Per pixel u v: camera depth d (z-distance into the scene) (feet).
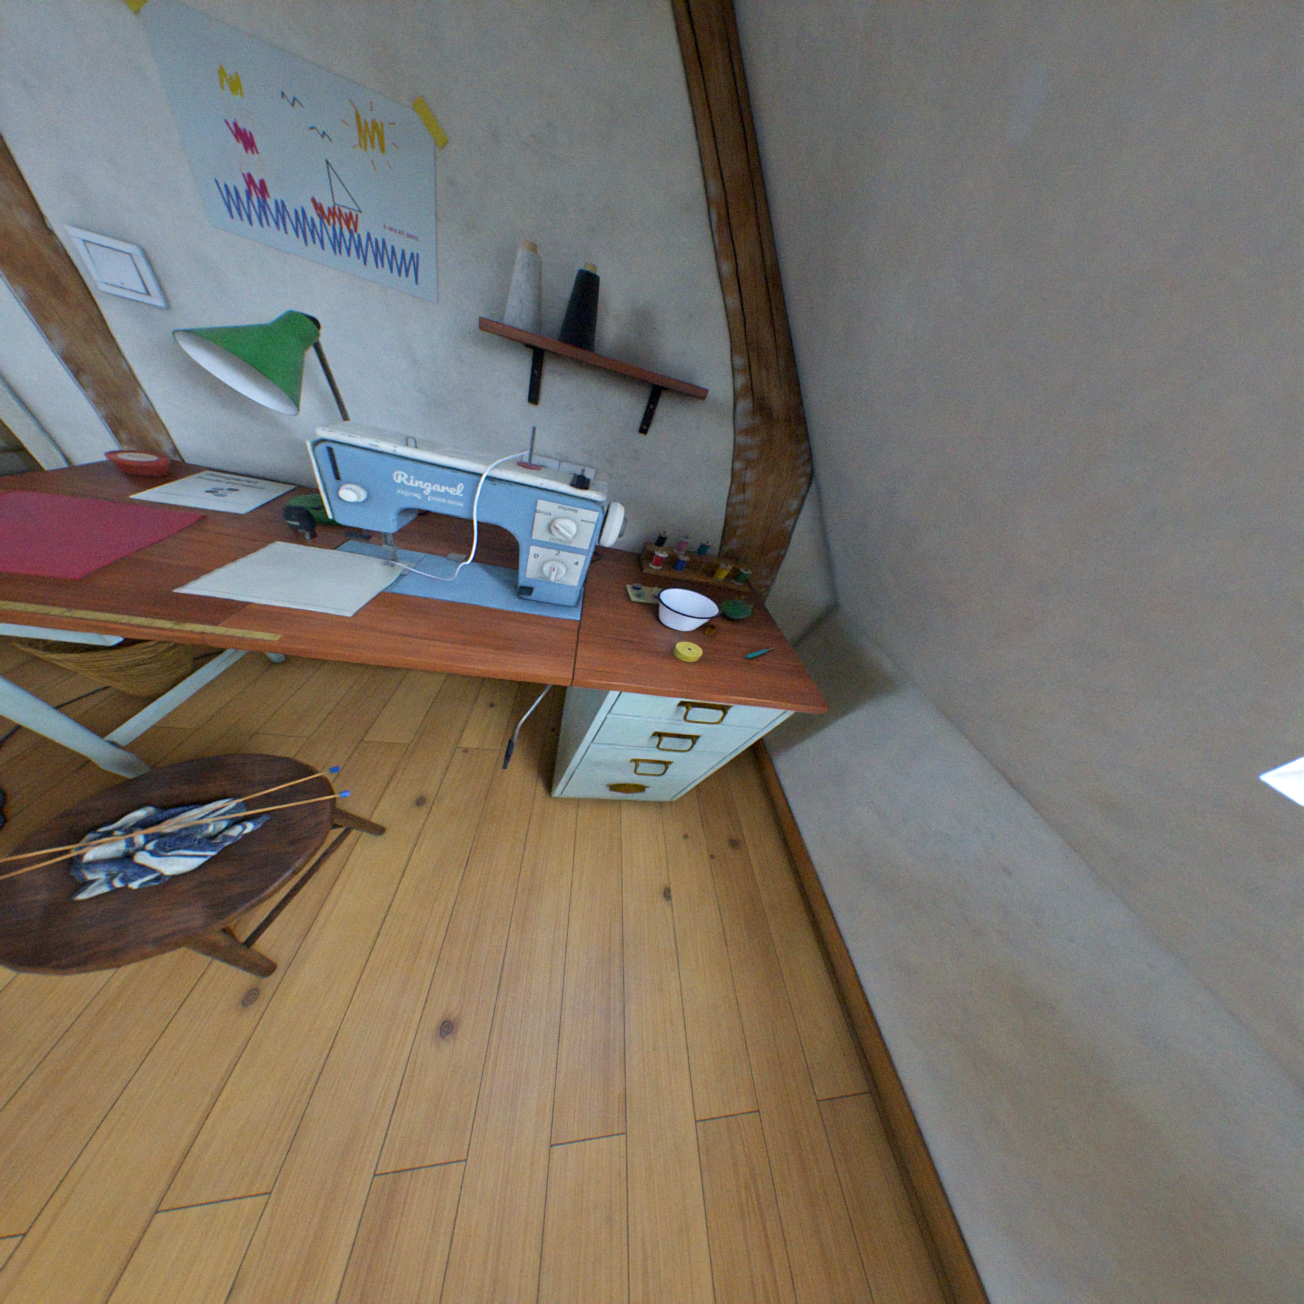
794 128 1.403
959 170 0.950
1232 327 0.662
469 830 3.135
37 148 1.594
